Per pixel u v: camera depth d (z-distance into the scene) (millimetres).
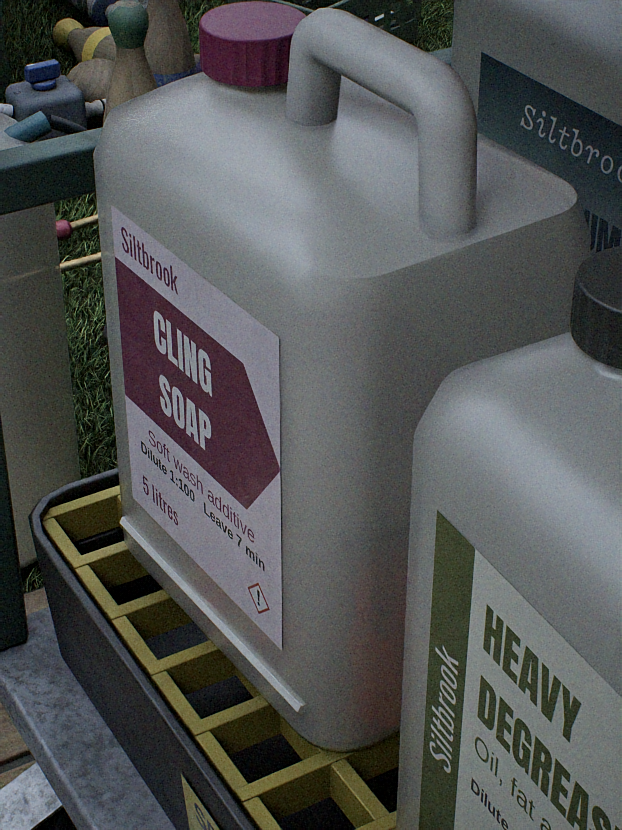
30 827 851
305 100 641
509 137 756
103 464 1264
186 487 711
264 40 652
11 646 869
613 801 460
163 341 682
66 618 812
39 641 872
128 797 781
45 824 865
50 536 822
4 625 856
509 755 511
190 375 670
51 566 800
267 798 682
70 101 1642
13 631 861
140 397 722
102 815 772
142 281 680
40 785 867
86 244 1586
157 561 766
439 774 563
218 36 656
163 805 767
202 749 702
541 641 472
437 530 513
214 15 674
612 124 691
